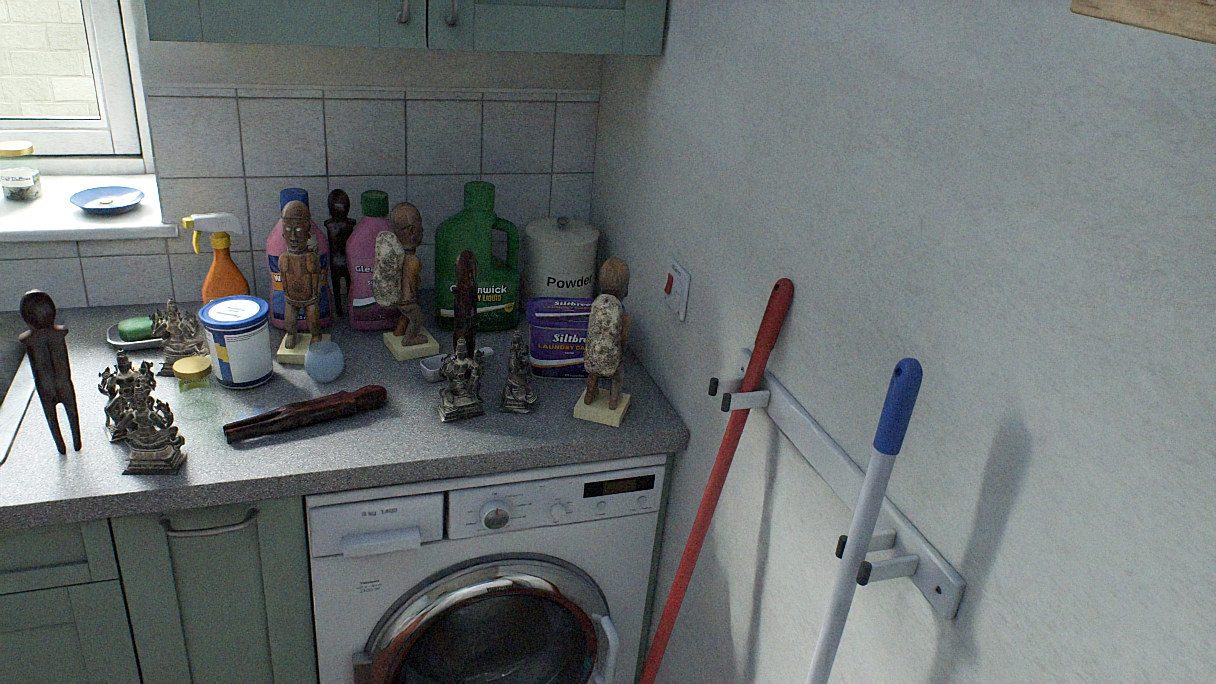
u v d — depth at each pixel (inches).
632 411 62.30
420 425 58.54
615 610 67.85
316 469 53.51
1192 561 26.53
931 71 35.76
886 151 38.81
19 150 67.55
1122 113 27.72
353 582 59.02
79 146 74.86
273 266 65.75
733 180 52.44
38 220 66.13
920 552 37.56
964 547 35.86
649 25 58.87
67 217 67.09
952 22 34.45
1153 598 27.86
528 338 70.46
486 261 67.97
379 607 60.66
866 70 39.75
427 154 71.53
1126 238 27.89
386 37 54.23
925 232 36.77
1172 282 26.52
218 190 67.90
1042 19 30.38
